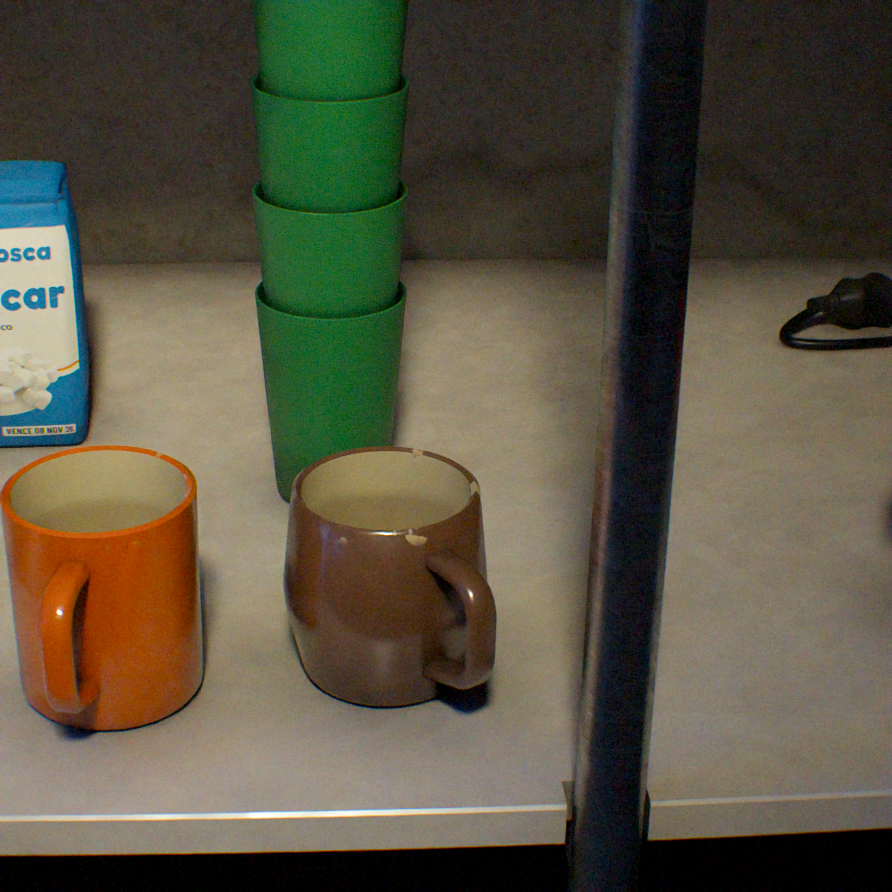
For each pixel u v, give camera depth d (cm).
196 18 120.2
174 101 122.6
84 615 74.7
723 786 74.9
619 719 70.3
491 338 116.1
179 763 75.8
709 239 129.4
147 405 106.6
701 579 89.9
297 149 86.2
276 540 92.7
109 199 125.2
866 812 74.9
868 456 102.1
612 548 67.3
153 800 73.5
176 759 76.1
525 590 88.8
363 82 85.2
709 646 84.5
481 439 103.3
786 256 130.3
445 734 78.1
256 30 86.0
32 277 96.6
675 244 62.2
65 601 71.4
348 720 78.9
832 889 118.7
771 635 85.4
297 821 73.1
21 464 99.7
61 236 96.4
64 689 72.2
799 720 79.2
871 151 127.3
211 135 123.8
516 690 81.1
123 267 126.4
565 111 124.7
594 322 118.7
